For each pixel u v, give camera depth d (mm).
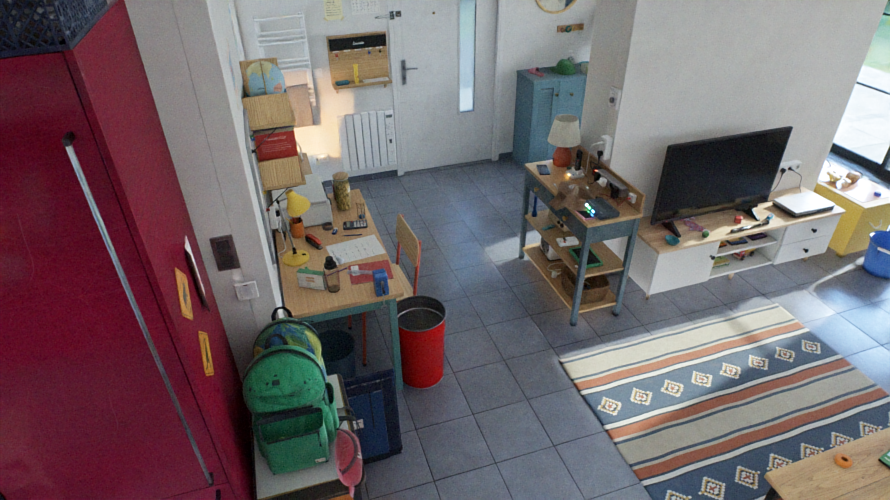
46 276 1266
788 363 3385
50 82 1060
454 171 5662
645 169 3711
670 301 3906
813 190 4349
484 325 3750
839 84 3820
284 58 4690
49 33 1033
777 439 2937
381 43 4795
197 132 1827
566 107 5323
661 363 3417
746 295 3938
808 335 3577
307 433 1991
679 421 3055
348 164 5285
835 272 4132
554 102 5255
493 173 5605
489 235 4663
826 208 3913
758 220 3850
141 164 1411
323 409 2093
